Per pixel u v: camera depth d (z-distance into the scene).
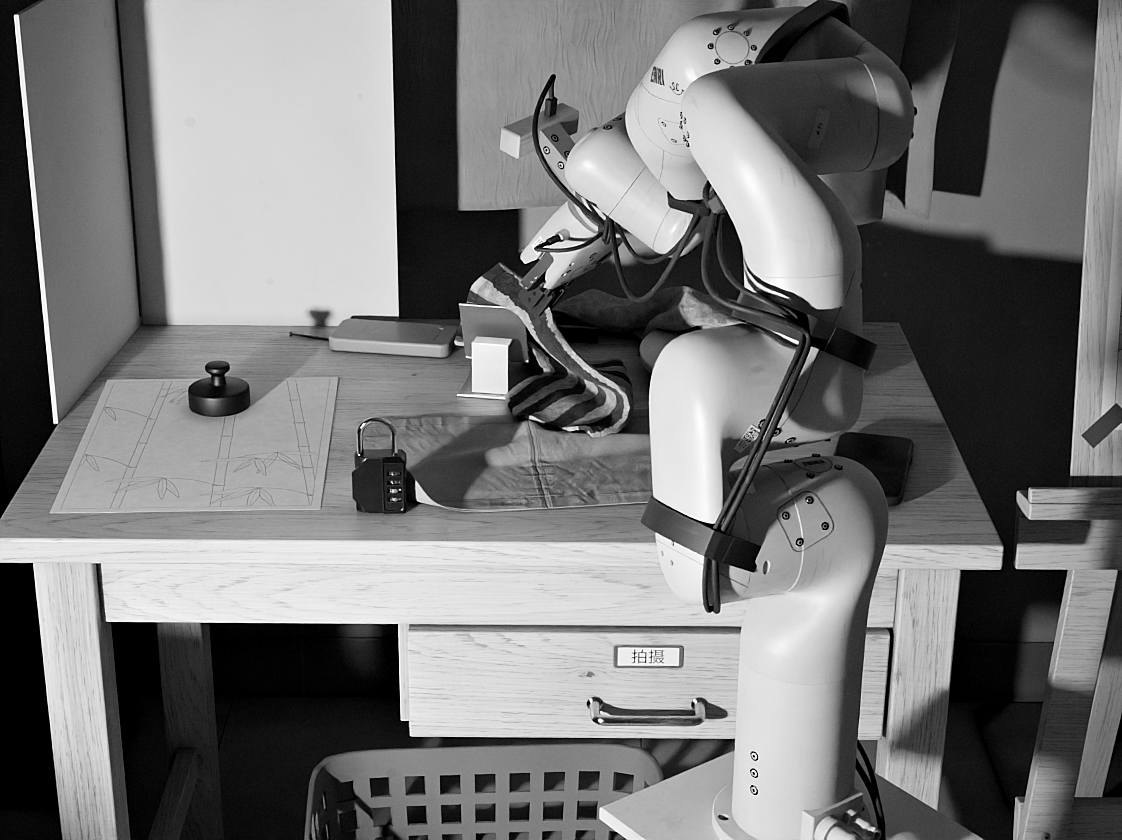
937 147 2.612
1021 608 2.876
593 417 2.008
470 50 2.361
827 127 1.422
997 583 2.861
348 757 2.415
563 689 1.884
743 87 1.405
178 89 2.202
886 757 1.907
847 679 1.485
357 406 2.081
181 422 2.035
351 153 2.229
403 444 1.982
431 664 1.874
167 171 2.238
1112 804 1.998
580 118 2.405
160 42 2.182
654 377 1.419
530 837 2.477
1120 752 2.786
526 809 2.662
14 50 2.566
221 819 2.559
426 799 2.450
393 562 1.791
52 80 1.971
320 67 2.192
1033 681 2.915
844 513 1.431
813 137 1.421
